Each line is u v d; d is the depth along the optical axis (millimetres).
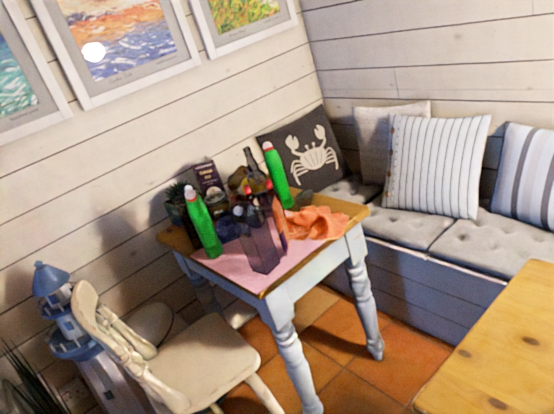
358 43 2118
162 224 2034
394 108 2055
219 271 1534
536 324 990
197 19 1920
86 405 1971
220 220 1813
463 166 1778
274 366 2123
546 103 1613
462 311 1788
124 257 1951
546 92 1594
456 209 1817
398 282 2013
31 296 1751
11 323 1719
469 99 1832
